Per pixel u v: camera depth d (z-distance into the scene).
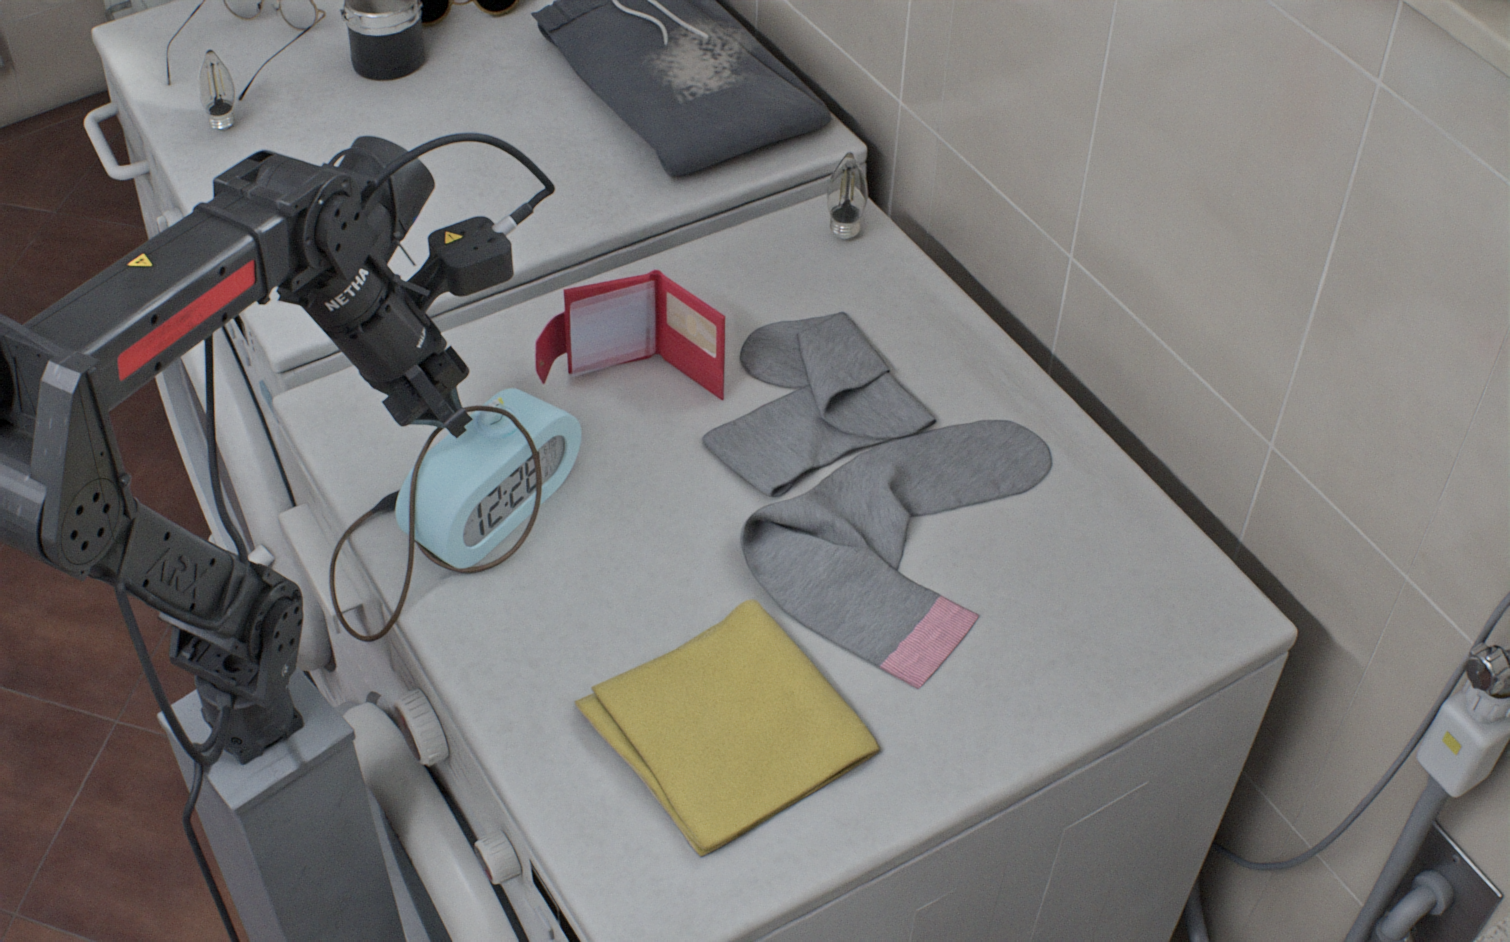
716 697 1.232
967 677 1.263
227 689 1.174
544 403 1.343
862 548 1.318
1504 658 1.142
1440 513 1.235
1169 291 1.426
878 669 1.266
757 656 1.245
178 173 1.640
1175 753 1.318
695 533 1.347
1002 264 1.628
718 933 1.117
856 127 1.766
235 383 1.701
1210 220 1.348
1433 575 1.264
